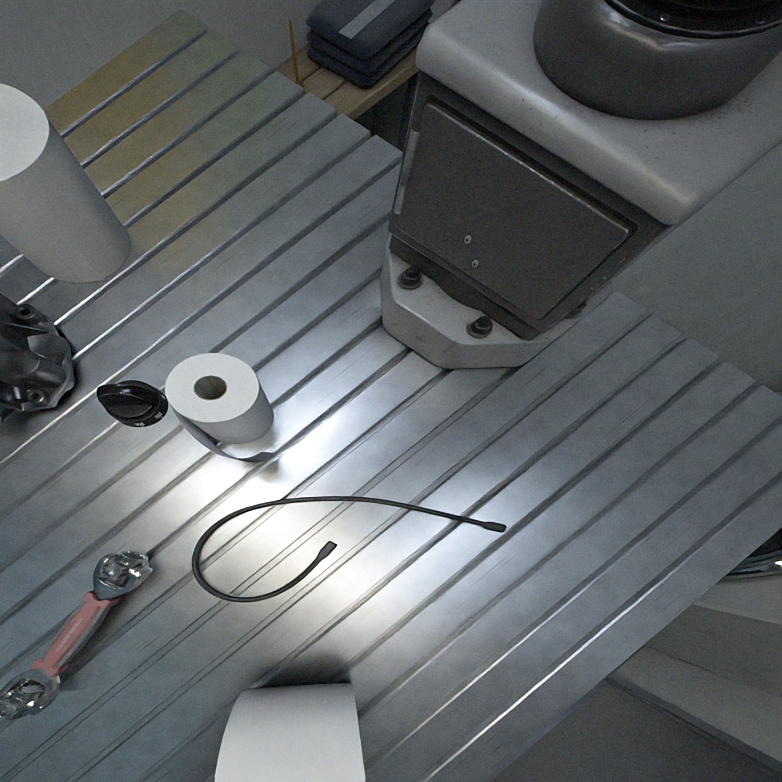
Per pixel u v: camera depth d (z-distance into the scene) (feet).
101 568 0.902
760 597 1.989
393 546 1.036
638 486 1.045
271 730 0.727
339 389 1.065
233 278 1.088
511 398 1.059
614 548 1.031
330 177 1.106
